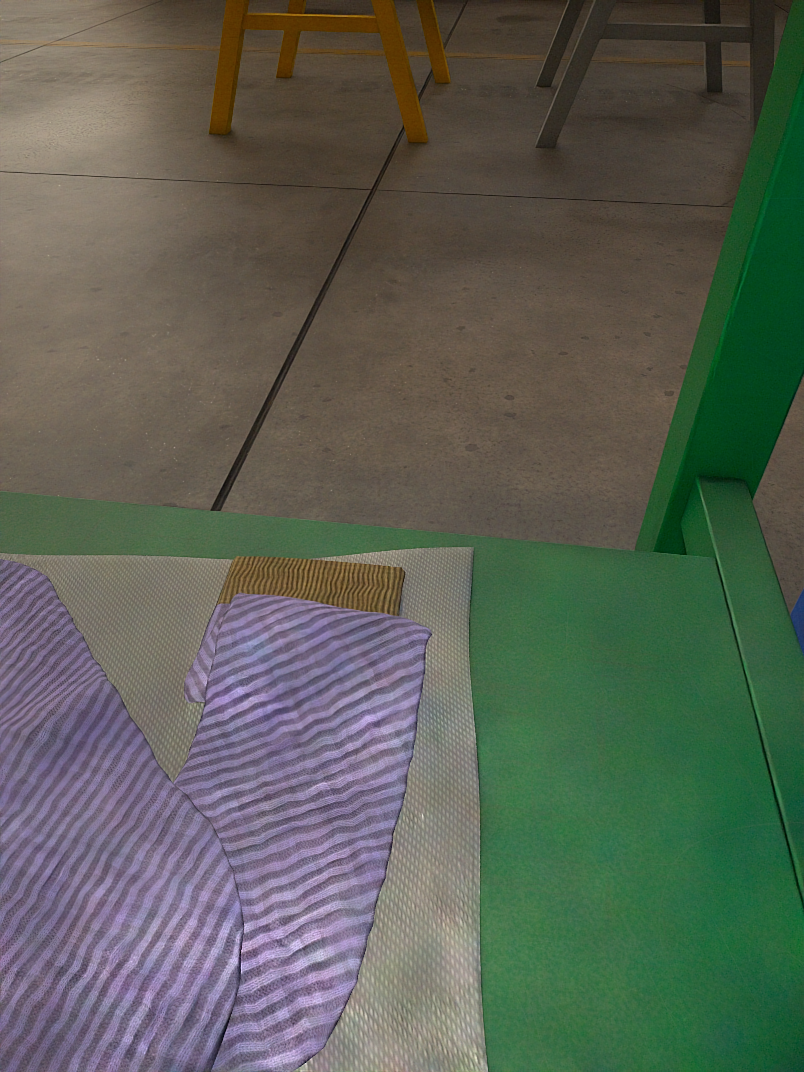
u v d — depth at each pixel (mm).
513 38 2603
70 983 249
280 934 263
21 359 939
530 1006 251
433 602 386
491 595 391
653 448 801
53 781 306
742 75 2169
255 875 278
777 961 262
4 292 1083
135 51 2415
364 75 2159
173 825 288
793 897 278
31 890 273
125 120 1787
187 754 320
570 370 922
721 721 334
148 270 1141
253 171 1500
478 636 370
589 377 910
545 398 874
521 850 291
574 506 729
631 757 321
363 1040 243
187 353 951
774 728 332
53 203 1360
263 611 343
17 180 1455
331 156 1576
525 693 345
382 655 332
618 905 275
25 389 886
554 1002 252
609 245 1219
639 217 1313
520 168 1518
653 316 1031
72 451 794
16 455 789
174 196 1389
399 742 315
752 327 403
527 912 274
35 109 1862
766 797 307
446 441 809
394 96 1971
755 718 336
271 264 1159
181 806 294
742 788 310
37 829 291
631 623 377
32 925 265
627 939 267
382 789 304
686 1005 251
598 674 353
